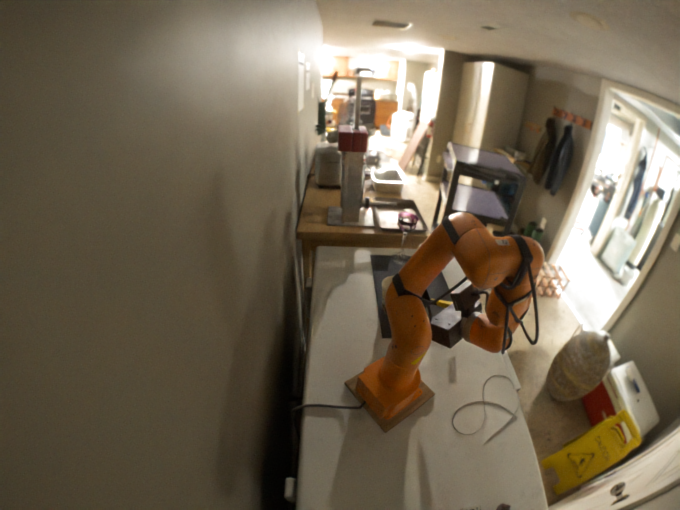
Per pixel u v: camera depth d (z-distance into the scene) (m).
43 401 0.082
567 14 0.614
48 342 0.098
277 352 0.866
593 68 1.205
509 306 0.445
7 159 0.062
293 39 0.817
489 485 0.447
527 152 2.747
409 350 0.499
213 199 0.360
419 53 4.077
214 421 0.340
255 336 0.600
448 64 3.155
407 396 0.586
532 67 2.279
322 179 1.578
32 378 0.079
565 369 1.240
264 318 0.691
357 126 1.088
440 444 0.555
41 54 0.059
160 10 0.150
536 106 2.407
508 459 0.492
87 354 0.132
